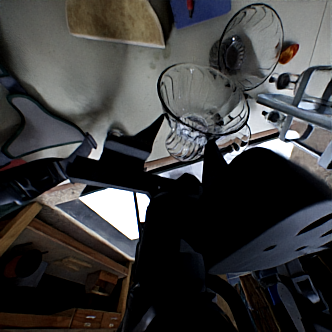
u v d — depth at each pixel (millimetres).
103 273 2083
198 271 78
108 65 249
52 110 272
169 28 236
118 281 2540
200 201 57
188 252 79
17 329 1014
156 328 53
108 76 258
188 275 75
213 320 53
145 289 74
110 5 190
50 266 1739
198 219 55
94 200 477
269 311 4455
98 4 187
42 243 1440
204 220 55
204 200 57
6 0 188
